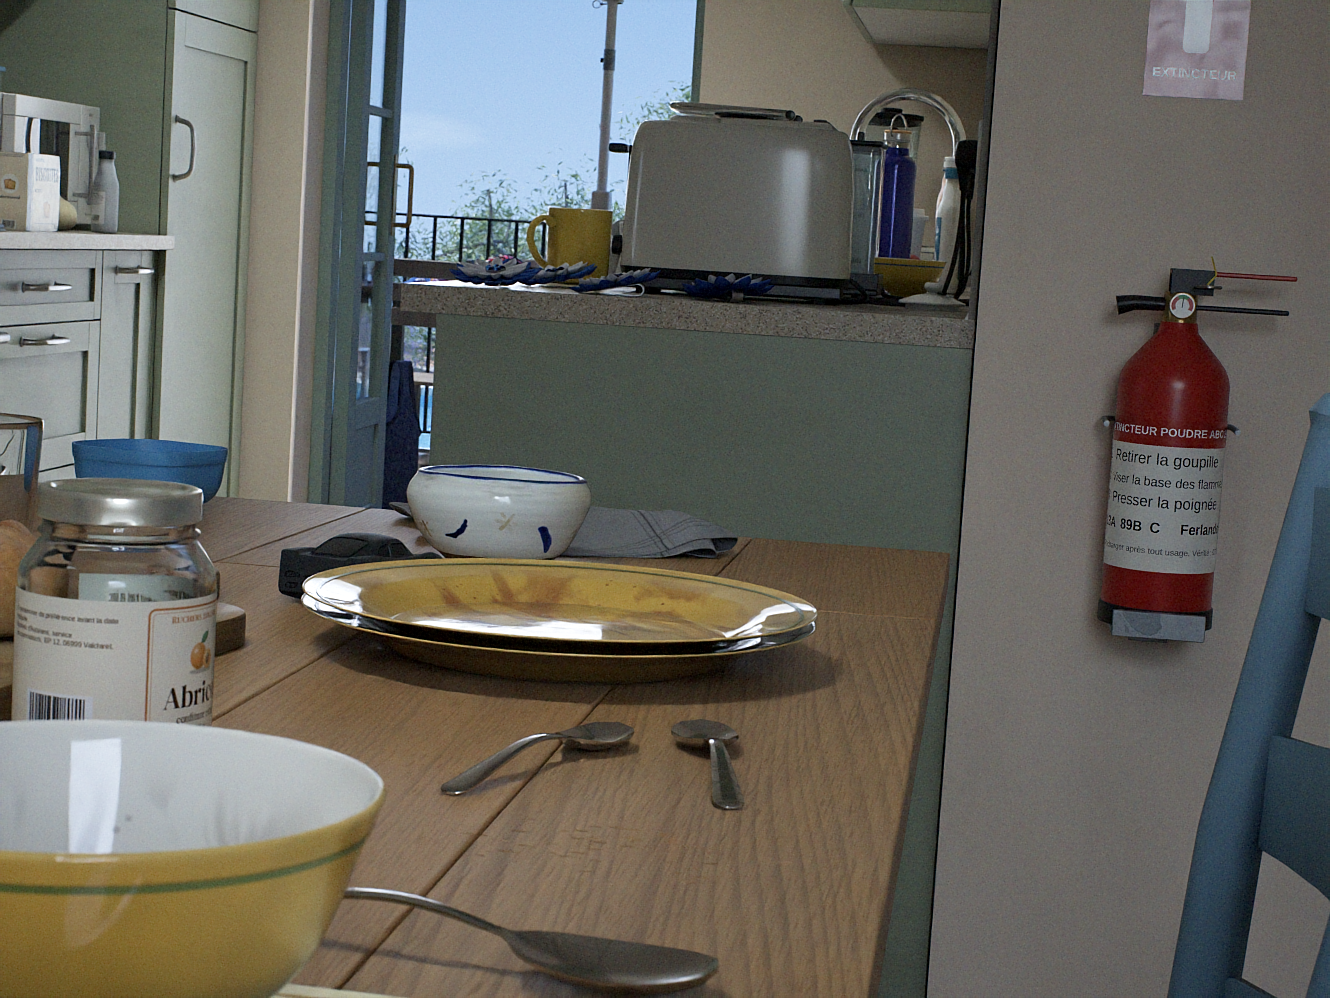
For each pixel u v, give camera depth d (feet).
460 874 2.718
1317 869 3.730
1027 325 8.289
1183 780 8.371
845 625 4.667
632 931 2.538
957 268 13.037
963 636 8.423
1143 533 7.896
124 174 17.568
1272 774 3.928
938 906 8.528
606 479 8.637
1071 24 8.171
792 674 4.103
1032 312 8.283
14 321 15.154
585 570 4.520
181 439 18.305
